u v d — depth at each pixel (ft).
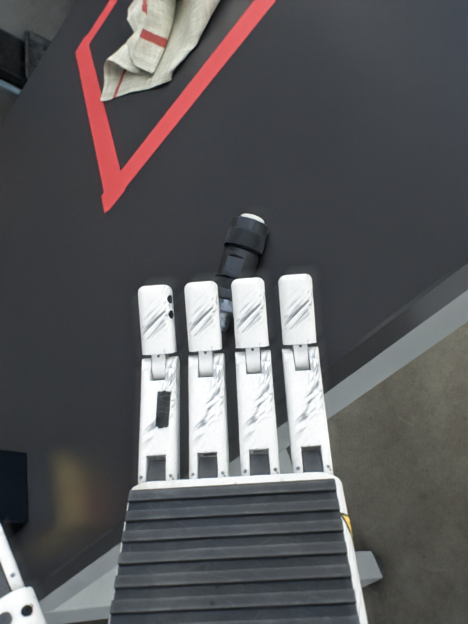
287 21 1.295
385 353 0.974
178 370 0.709
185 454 1.070
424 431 3.226
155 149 1.596
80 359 1.523
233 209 1.213
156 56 1.744
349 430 3.604
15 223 2.377
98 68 2.218
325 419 0.648
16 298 2.064
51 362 1.656
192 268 1.258
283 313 0.686
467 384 3.128
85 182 1.923
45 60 2.913
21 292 2.045
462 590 2.809
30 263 2.074
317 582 0.493
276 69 1.265
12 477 1.493
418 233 0.836
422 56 0.945
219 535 0.532
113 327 1.443
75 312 1.644
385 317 0.831
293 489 0.564
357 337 0.858
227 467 0.636
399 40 0.999
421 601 2.938
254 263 1.051
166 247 1.374
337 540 0.522
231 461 1.068
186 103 1.544
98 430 1.334
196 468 0.631
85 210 1.841
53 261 1.907
